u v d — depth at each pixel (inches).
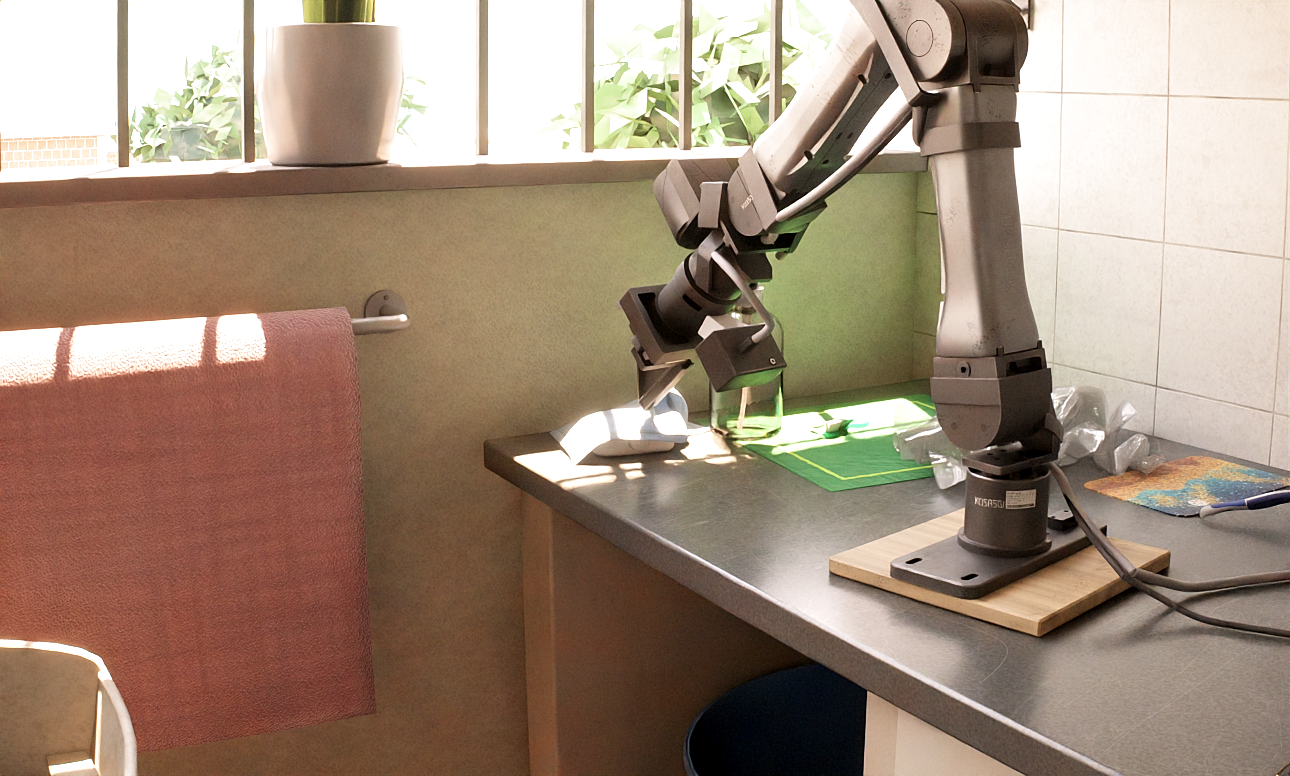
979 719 29.95
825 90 42.08
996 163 38.17
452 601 55.21
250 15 52.86
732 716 55.16
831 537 42.15
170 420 44.22
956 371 38.49
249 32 52.91
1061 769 27.76
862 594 37.23
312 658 47.80
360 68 49.86
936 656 32.89
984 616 35.03
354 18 52.00
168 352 44.53
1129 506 44.92
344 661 48.51
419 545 54.21
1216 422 51.92
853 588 37.70
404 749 54.54
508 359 55.64
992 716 29.61
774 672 57.52
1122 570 35.54
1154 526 42.70
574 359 57.29
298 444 46.89
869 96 41.86
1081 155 57.42
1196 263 52.49
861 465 50.27
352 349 48.01
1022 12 59.53
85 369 42.83
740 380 46.95
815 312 63.90
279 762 51.54
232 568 45.89
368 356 52.36
